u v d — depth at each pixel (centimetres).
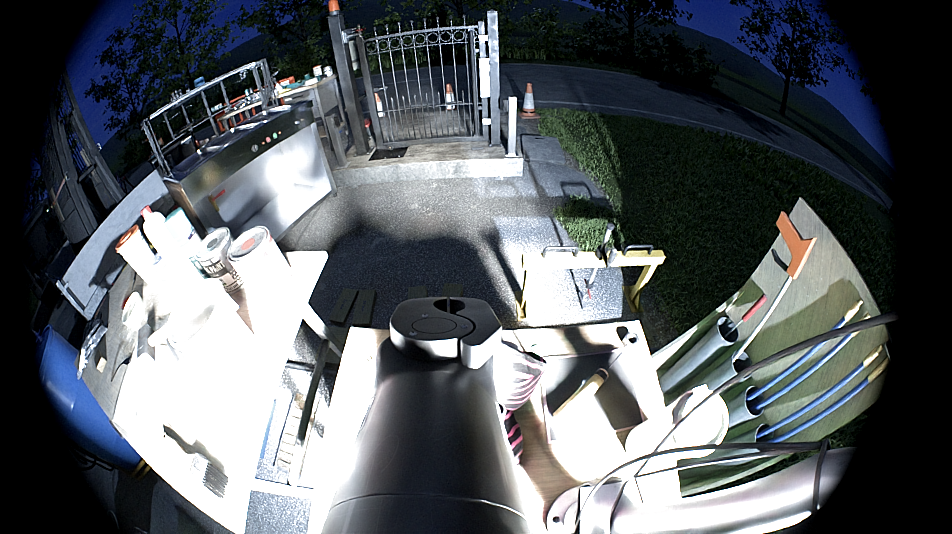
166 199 158.6
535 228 183.9
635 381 41.8
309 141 196.3
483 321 15.7
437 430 7.8
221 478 22.8
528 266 117.5
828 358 23.3
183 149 237.4
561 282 150.2
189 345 27.4
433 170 232.4
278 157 219.1
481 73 197.5
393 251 176.8
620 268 153.5
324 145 335.2
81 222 78.4
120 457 39.1
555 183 223.3
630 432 34.8
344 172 234.0
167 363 37.1
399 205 213.4
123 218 111.5
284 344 43.2
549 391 42.9
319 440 94.5
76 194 64.6
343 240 188.4
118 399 26.4
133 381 31.4
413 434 7.5
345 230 196.4
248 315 47.8
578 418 38.8
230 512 19.8
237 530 18.0
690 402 23.3
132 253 48.1
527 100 334.4
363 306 142.4
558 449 35.7
